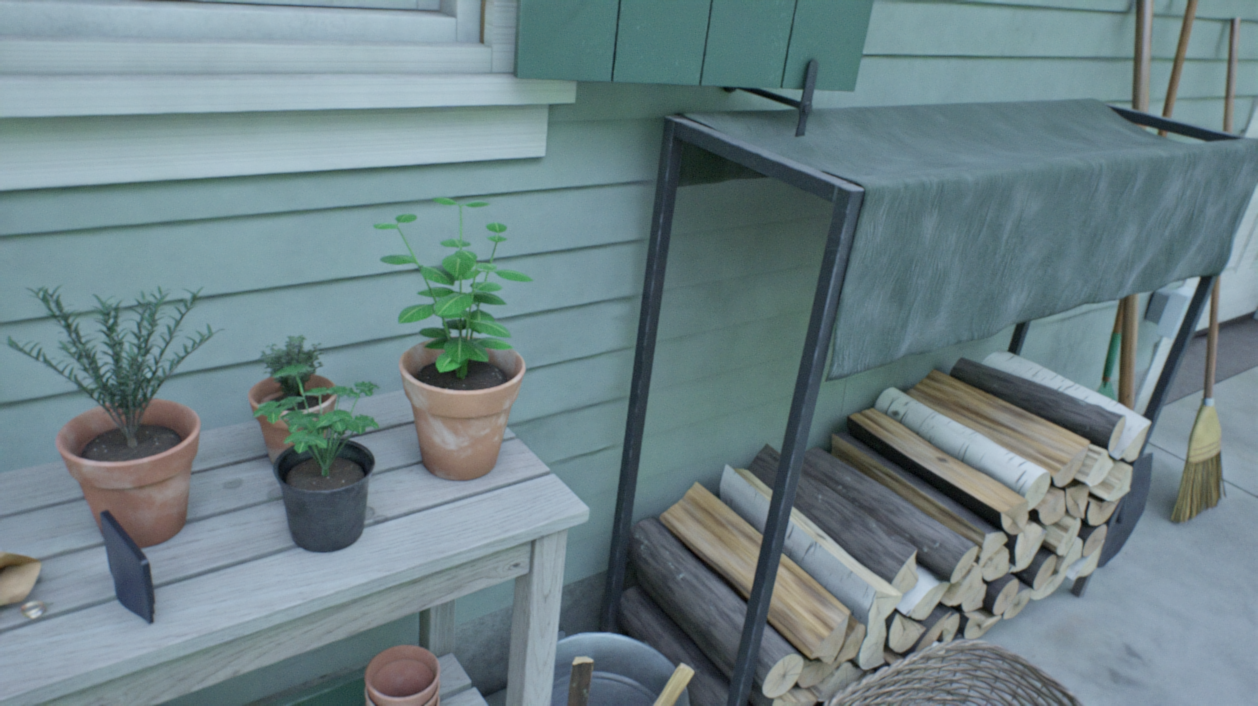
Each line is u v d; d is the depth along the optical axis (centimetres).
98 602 88.5
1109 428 196.6
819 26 134.0
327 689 133.7
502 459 117.8
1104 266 157.4
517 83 123.8
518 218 138.2
